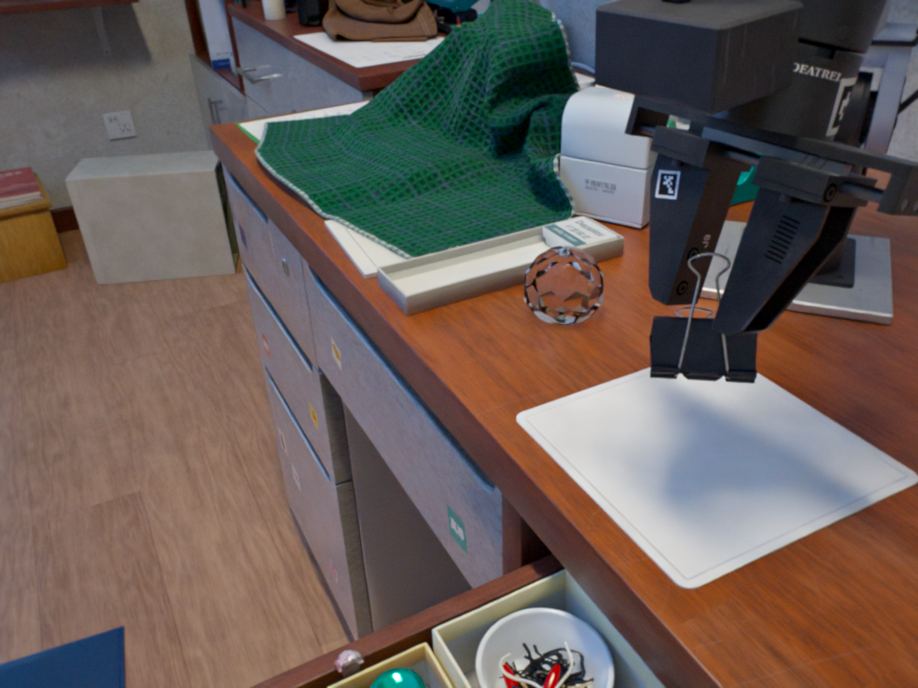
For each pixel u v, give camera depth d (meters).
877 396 0.522
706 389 0.532
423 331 0.612
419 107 0.973
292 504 1.410
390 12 1.532
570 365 0.565
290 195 0.868
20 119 2.541
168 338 2.106
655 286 0.420
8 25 2.421
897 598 0.385
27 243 2.405
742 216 0.776
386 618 1.179
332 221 0.789
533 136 0.827
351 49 1.353
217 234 2.348
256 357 2.010
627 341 0.589
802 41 0.384
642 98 0.418
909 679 0.349
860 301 0.609
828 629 0.371
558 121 0.837
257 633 1.297
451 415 0.554
